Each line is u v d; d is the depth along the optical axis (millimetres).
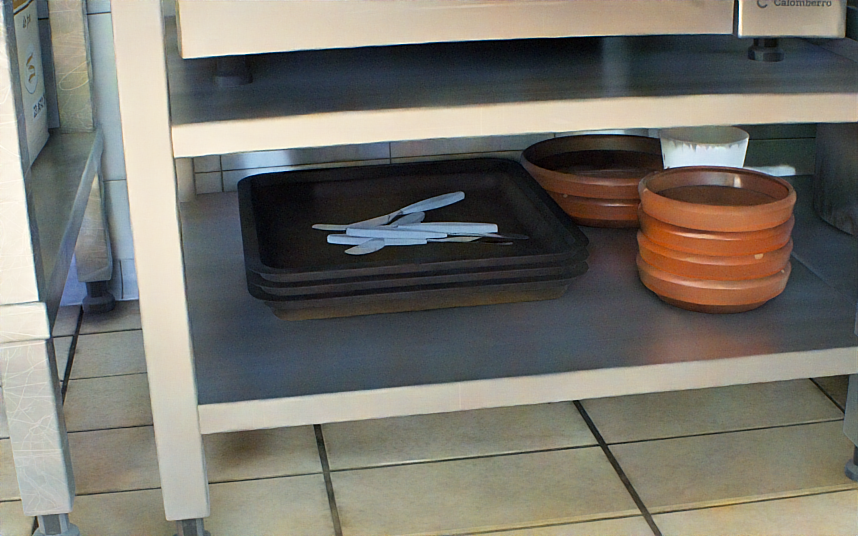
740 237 1070
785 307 1134
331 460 1181
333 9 941
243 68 1015
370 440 1214
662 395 1283
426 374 1024
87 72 1416
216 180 1562
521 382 1016
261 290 1121
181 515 1016
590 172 1440
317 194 1381
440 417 1254
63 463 1003
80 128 1441
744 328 1092
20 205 914
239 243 1338
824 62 1067
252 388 1010
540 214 1256
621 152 1474
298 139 912
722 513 1071
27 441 990
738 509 1075
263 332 1114
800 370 1050
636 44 1140
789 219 1101
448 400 1013
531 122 932
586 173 1436
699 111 946
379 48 1144
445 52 1116
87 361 1406
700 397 1276
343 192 1384
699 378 1039
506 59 1079
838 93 956
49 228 1110
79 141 1404
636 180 1302
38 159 1340
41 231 1103
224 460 1186
